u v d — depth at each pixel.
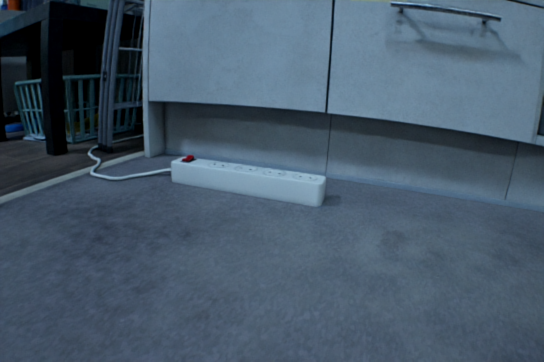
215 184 0.581
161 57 0.693
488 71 0.468
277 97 0.624
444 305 0.281
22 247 0.322
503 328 0.237
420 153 0.615
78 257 0.324
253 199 0.548
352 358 0.221
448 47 0.484
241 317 0.265
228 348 0.228
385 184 0.657
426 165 0.617
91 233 0.383
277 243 0.402
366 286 0.317
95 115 1.235
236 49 0.625
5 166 0.645
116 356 0.202
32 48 1.137
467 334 0.237
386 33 0.517
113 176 0.623
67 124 1.102
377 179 0.663
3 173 0.591
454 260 0.366
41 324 0.213
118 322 0.238
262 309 0.278
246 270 0.339
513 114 0.470
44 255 0.315
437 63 0.500
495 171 0.564
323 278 0.331
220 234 0.416
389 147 0.635
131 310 0.256
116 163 0.721
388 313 0.274
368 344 0.236
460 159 0.587
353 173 0.678
